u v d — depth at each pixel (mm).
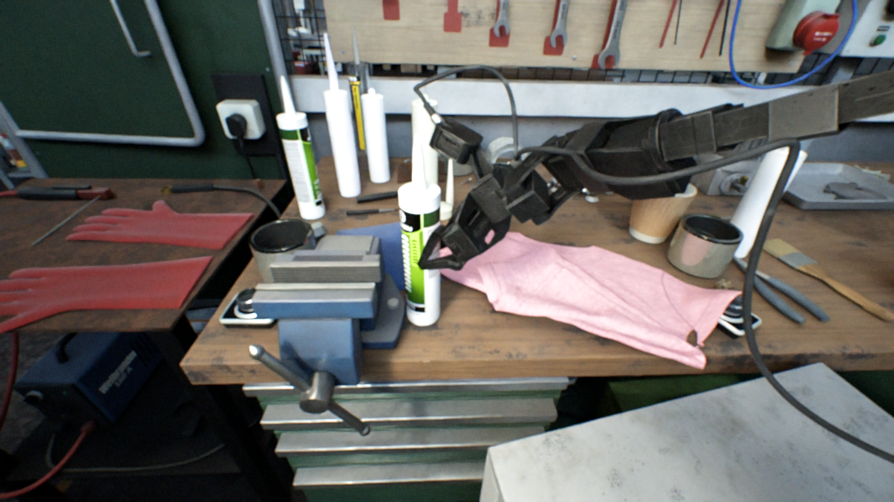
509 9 892
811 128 191
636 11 906
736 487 359
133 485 1121
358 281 434
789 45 913
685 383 1117
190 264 678
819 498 353
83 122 898
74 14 762
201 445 927
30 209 837
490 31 917
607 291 573
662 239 717
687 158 277
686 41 949
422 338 507
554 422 1179
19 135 919
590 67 975
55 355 874
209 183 936
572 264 622
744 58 979
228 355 475
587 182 338
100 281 636
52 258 692
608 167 309
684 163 281
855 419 422
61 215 819
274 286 388
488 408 594
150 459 897
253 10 818
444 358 481
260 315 383
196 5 808
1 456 844
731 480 364
